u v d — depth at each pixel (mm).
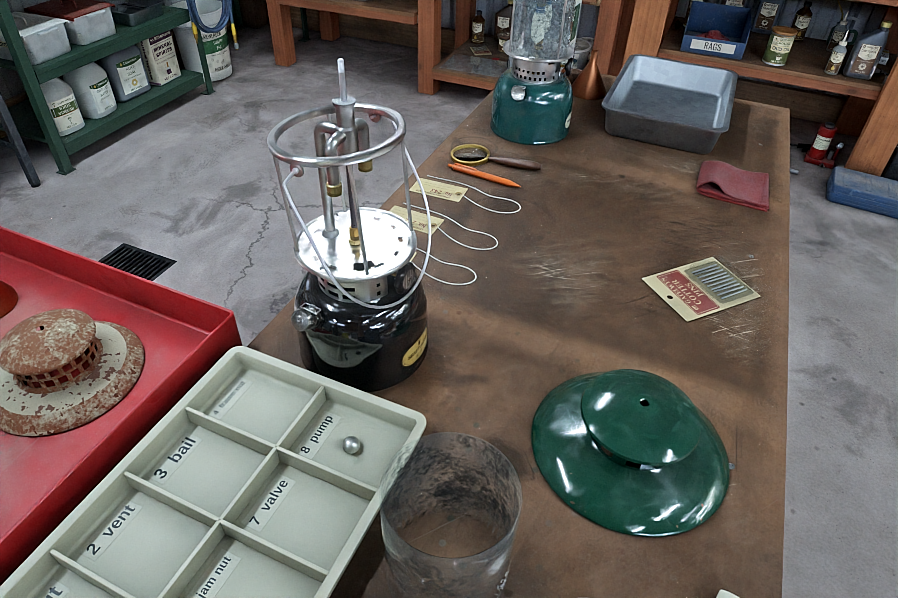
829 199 2544
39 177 2589
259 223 2349
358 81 3414
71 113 2607
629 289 849
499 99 1154
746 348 766
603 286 852
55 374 719
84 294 828
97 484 595
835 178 2538
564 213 990
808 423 1668
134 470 600
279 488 603
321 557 551
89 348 689
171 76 3088
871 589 1321
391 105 3179
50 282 846
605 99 1191
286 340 763
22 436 651
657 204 1016
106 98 2748
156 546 555
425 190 1034
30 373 642
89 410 668
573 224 967
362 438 650
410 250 651
